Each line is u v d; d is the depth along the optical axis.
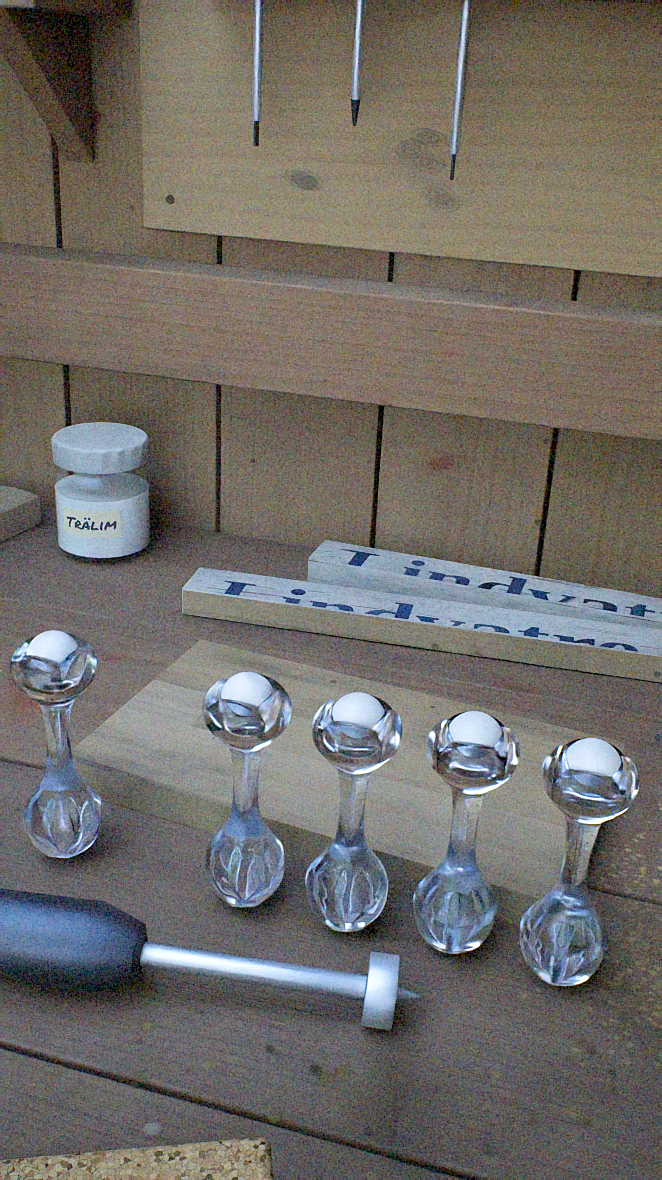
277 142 0.721
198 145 0.735
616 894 0.505
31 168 0.787
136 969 0.423
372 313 0.715
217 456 0.839
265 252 0.767
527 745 0.575
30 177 0.790
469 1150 0.381
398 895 0.494
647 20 0.639
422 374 0.721
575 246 0.696
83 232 0.797
